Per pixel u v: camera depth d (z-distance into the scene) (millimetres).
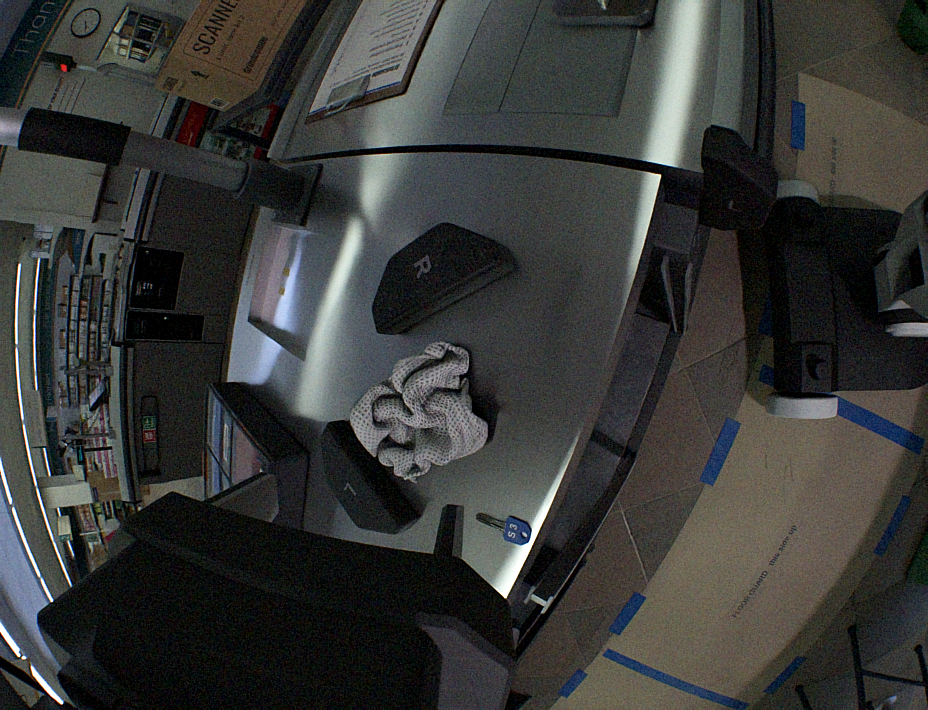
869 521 612
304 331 471
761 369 833
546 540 1014
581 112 248
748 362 856
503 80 284
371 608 62
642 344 883
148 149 249
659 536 976
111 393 1749
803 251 621
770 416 818
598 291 249
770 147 198
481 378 298
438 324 320
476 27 300
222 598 54
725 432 886
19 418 3082
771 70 182
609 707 997
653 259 308
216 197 2029
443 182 318
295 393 441
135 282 1736
